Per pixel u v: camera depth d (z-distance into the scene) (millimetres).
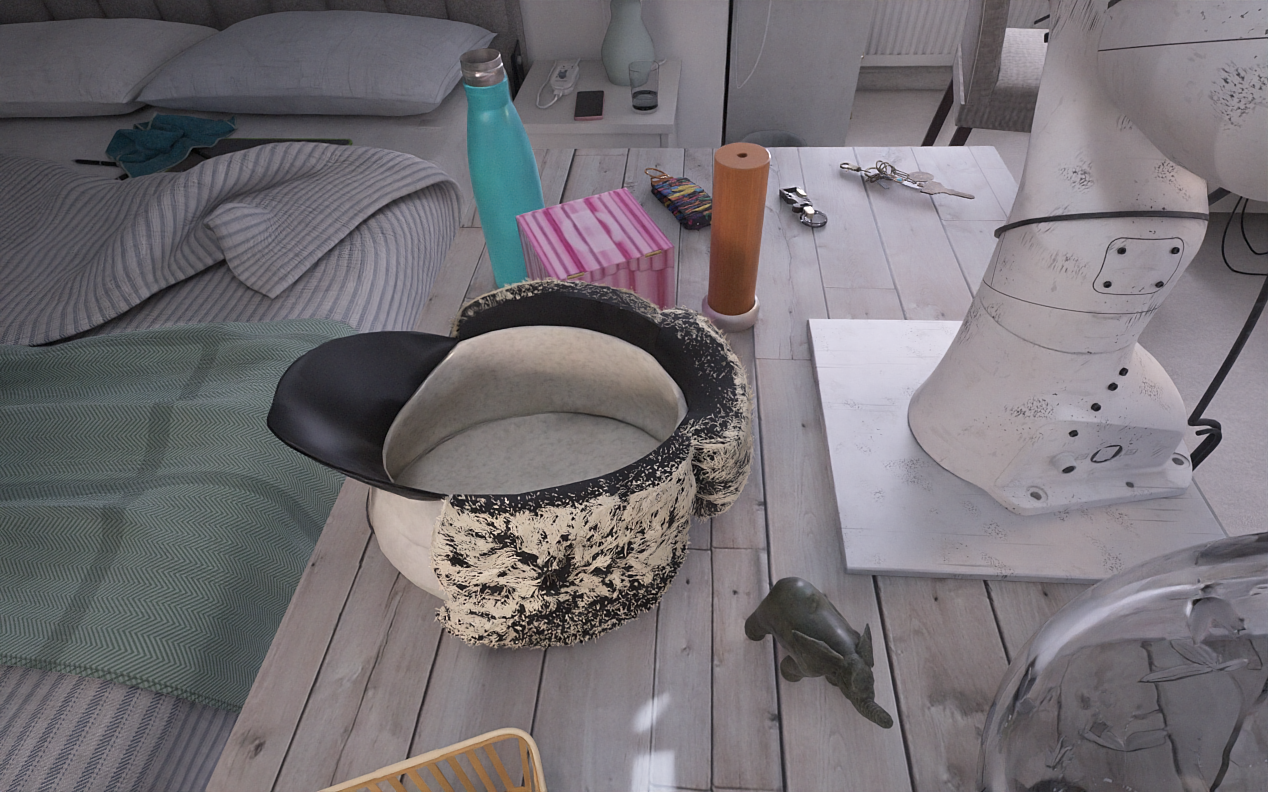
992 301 476
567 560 389
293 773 435
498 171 646
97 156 1476
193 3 1798
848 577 512
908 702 449
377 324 1082
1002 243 462
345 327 1009
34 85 1507
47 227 1153
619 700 457
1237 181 297
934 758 425
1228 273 1986
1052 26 405
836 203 870
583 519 361
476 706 458
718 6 1757
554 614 411
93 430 824
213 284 1087
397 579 527
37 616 680
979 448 532
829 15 1932
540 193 693
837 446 584
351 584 525
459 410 542
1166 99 308
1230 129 281
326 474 900
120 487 790
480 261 814
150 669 666
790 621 419
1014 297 455
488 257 819
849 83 2067
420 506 406
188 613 709
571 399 565
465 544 370
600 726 446
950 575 503
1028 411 489
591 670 472
